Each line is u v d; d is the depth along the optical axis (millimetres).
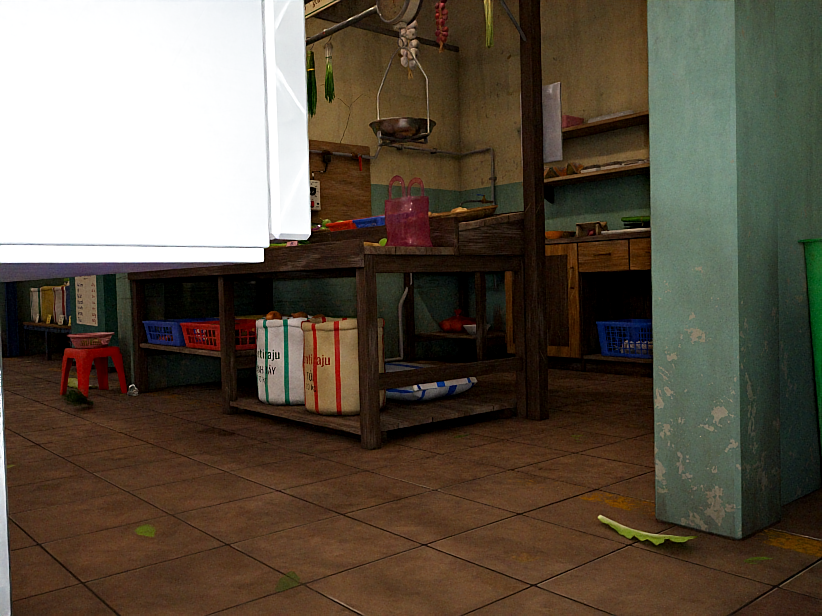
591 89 4888
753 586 1348
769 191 1648
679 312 1653
